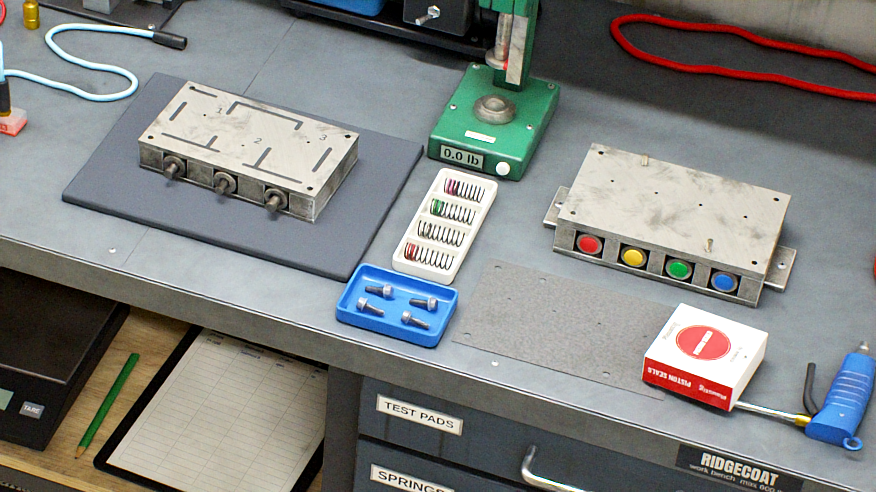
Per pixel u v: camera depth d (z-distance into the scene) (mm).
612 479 1864
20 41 2161
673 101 2145
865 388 1808
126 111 2066
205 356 2353
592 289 1916
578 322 1881
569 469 1876
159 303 1912
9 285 2366
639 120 2117
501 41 1997
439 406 1884
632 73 2178
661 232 1915
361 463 1976
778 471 1765
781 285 1925
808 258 1968
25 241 1925
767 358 1861
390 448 1950
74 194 1965
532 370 1833
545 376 1828
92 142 2041
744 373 1795
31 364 2272
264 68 2149
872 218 2019
